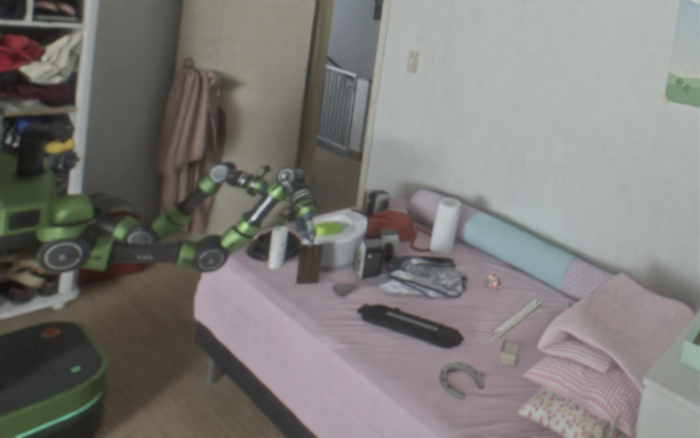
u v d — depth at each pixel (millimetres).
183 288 2664
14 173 1640
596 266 2135
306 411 1674
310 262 1916
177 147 2868
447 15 2758
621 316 1618
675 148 2066
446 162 2737
